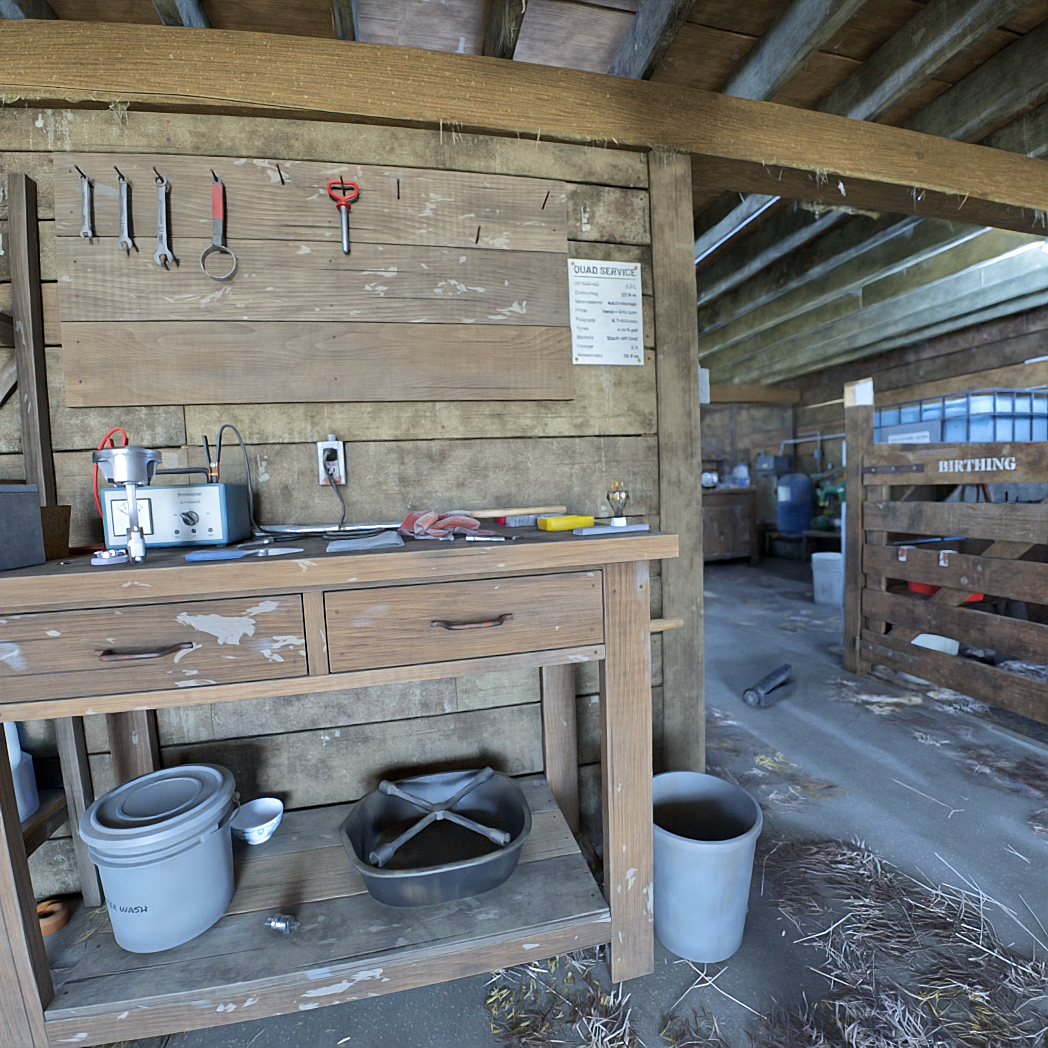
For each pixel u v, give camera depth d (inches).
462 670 33.13
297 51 45.20
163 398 44.96
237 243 45.46
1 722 27.57
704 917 37.63
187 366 45.23
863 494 91.94
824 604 146.82
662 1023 33.92
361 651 31.67
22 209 40.86
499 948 34.92
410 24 53.70
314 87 45.75
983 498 100.71
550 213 51.50
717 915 37.55
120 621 28.60
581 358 53.83
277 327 46.67
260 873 41.27
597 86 51.54
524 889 38.86
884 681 90.29
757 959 38.36
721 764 66.98
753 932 40.88
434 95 48.07
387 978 33.30
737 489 212.36
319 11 51.30
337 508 49.73
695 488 57.57
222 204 43.83
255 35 44.31
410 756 52.82
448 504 52.07
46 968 29.66
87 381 43.52
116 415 44.99
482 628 33.24
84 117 42.81
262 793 49.83
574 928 36.08
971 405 117.20
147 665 29.05
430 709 52.81
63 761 44.18
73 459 44.48
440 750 53.47
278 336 46.74
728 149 55.21
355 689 51.07
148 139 44.09
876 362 200.26
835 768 64.18
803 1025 32.87
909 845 49.35
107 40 41.68
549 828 46.07
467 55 48.49
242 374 46.28
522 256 51.16
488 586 33.16
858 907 42.33
